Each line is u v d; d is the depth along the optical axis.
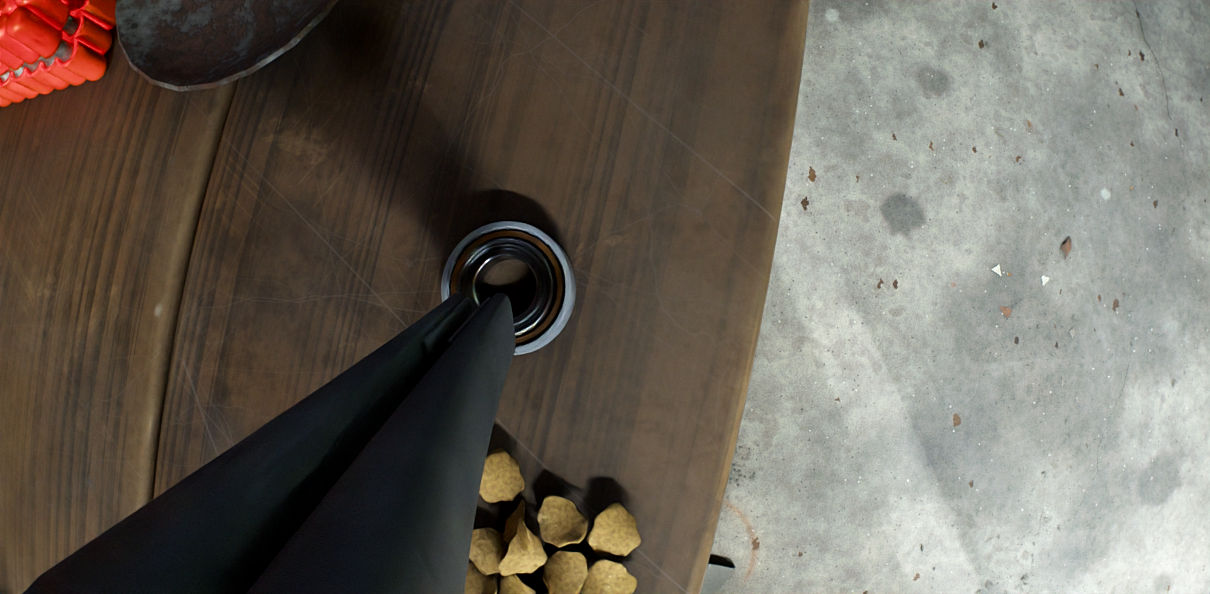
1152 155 0.975
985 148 1.019
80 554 0.066
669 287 0.177
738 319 0.174
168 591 0.065
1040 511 0.945
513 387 0.179
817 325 1.025
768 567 0.994
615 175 0.182
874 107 1.048
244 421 0.187
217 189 0.197
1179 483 0.908
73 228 0.204
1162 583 0.890
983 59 1.033
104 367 0.196
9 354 0.204
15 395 0.201
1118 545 0.915
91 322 0.199
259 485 0.086
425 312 0.184
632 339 0.177
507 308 0.153
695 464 0.171
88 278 0.201
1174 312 0.943
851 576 0.976
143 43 0.193
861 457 0.995
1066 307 0.974
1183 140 0.968
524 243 0.174
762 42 0.181
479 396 0.122
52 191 0.208
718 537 1.009
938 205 1.020
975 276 1.001
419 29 0.193
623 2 0.187
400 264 0.186
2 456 0.200
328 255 0.189
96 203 0.204
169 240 0.197
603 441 0.175
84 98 0.210
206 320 0.192
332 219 0.190
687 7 0.184
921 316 1.006
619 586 0.164
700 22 0.183
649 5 0.186
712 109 0.180
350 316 0.186
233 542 0.077
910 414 0.992
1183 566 0.886
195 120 0.201
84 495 0.193
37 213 0.208
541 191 0.184
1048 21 1.024
